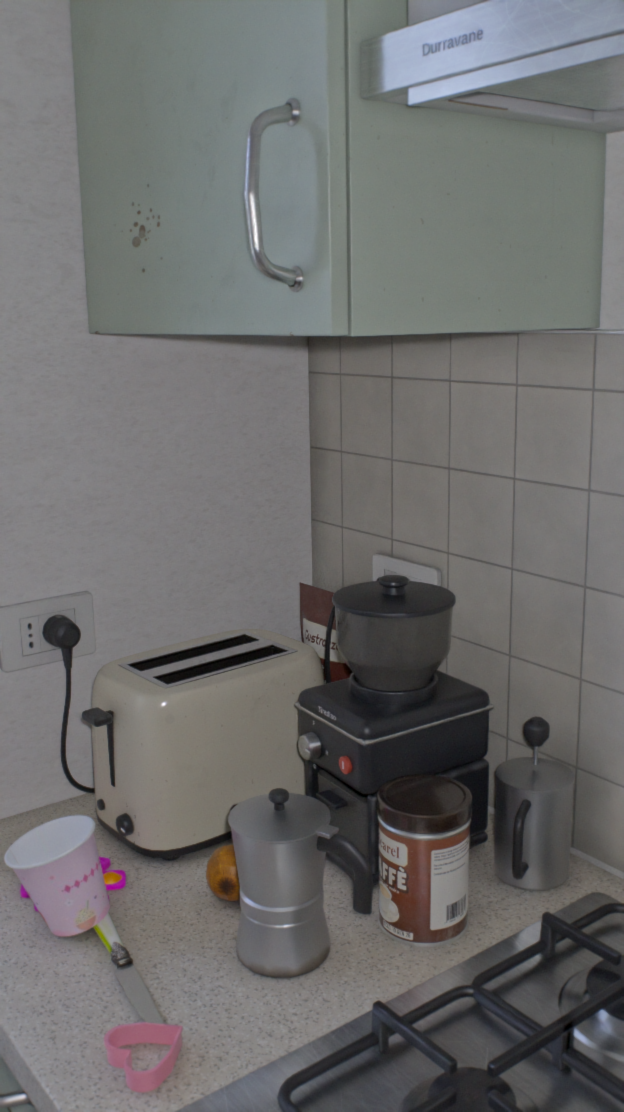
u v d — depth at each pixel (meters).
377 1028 0.805
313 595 1.365
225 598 1.356
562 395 1.036
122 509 1.244
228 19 0.850
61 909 0.960
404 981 0.907
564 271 0.951
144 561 1.274
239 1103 0.760
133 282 1.052
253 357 1.317
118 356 1.205
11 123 1.083
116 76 1.017
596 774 1.075
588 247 0.965
